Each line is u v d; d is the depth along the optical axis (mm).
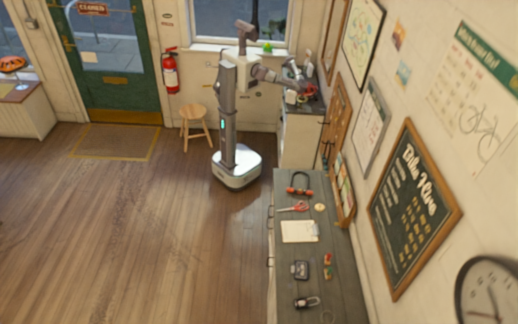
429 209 1148
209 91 3766
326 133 2771
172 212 3128
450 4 1104
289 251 1882
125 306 2457
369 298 1642
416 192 1244
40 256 2699
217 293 2582
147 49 3418
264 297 2586
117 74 3609
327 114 2768
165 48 3412
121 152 3679
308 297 1691
